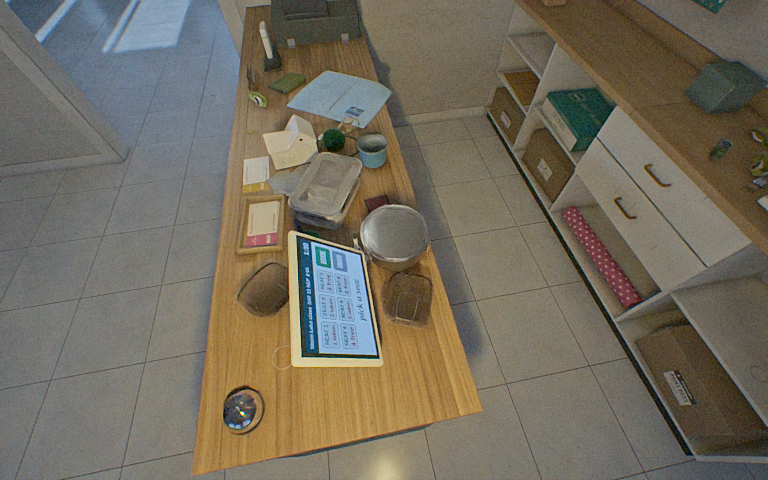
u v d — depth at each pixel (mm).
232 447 644
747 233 977
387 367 726
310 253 649
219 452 639
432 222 2095
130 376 1586
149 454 1407
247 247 897
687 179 1146
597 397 1518
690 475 1352
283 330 774
